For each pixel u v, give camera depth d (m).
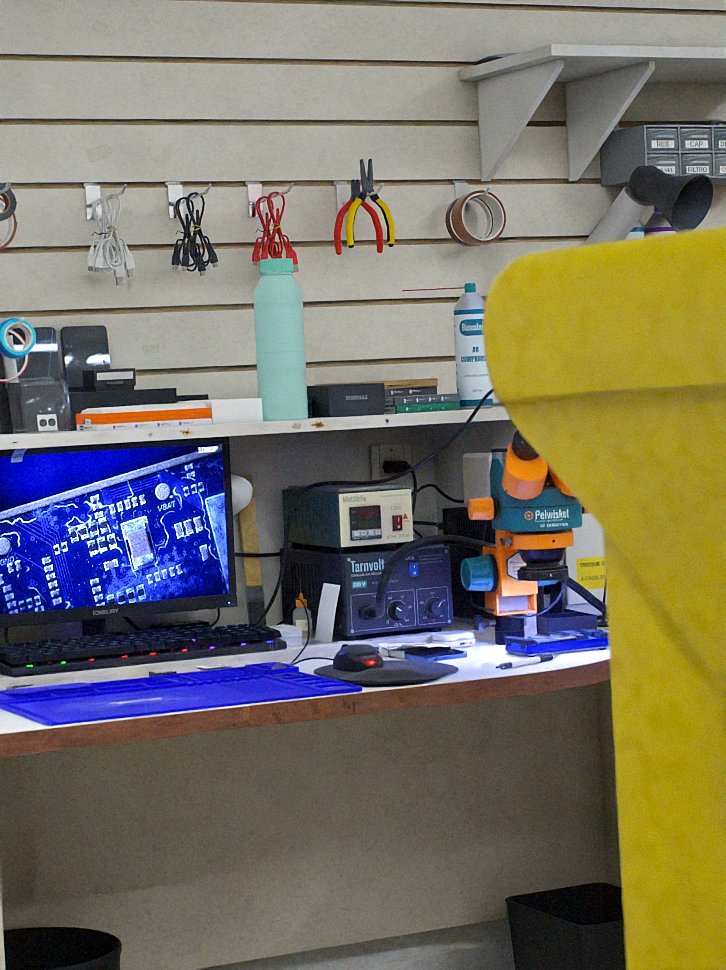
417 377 4.019
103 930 3.730
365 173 3.858
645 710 2.112
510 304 2.178
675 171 4.081
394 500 3.697
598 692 4.123
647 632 2.103
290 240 3.909
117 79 3.770
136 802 3.750
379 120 3.991
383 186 3.982
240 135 3.866
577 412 2.134
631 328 2.043
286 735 3.862
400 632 3.762
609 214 3.944
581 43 4.146
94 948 3.628
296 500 3.761
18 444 3.405
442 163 4.031
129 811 3.745
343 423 3.632
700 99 4.258
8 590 3.574
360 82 3.959
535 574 3.518
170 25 3.807
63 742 3.035
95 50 3.753
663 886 2.108
